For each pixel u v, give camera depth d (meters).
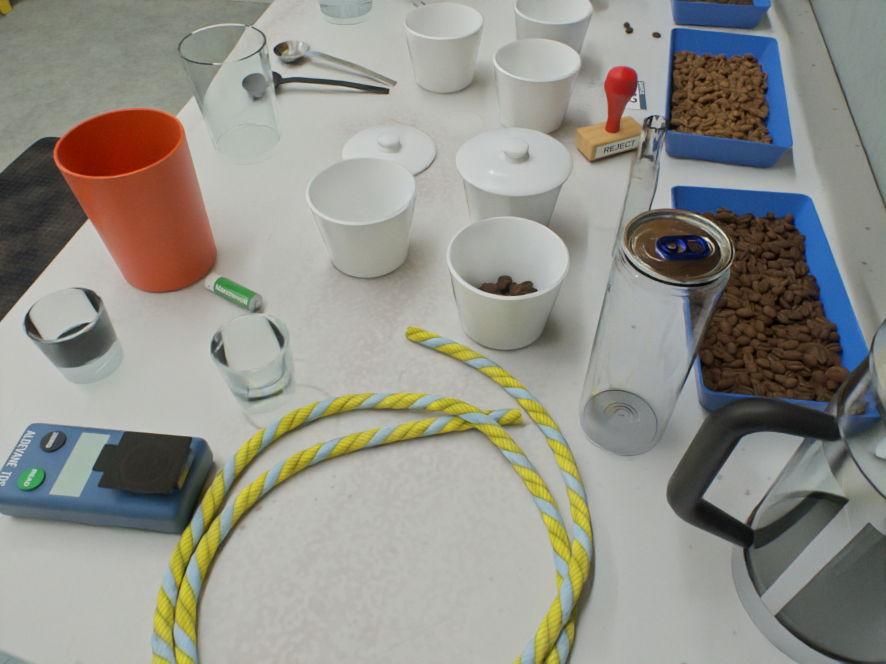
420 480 0.428
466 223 0.594
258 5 2.987
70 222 1.989
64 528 0.408
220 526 0.398
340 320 0.519
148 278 0.526
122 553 0.398
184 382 0.481
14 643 0.365
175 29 2.838
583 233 0.584
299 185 0.633
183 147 0.482
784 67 0.773
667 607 0.375
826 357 0.469
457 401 0.442
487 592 0.381
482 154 0.537
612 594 0.380
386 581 0.386
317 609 0.376
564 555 0.384
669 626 0.368
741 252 0.539
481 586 0.383
